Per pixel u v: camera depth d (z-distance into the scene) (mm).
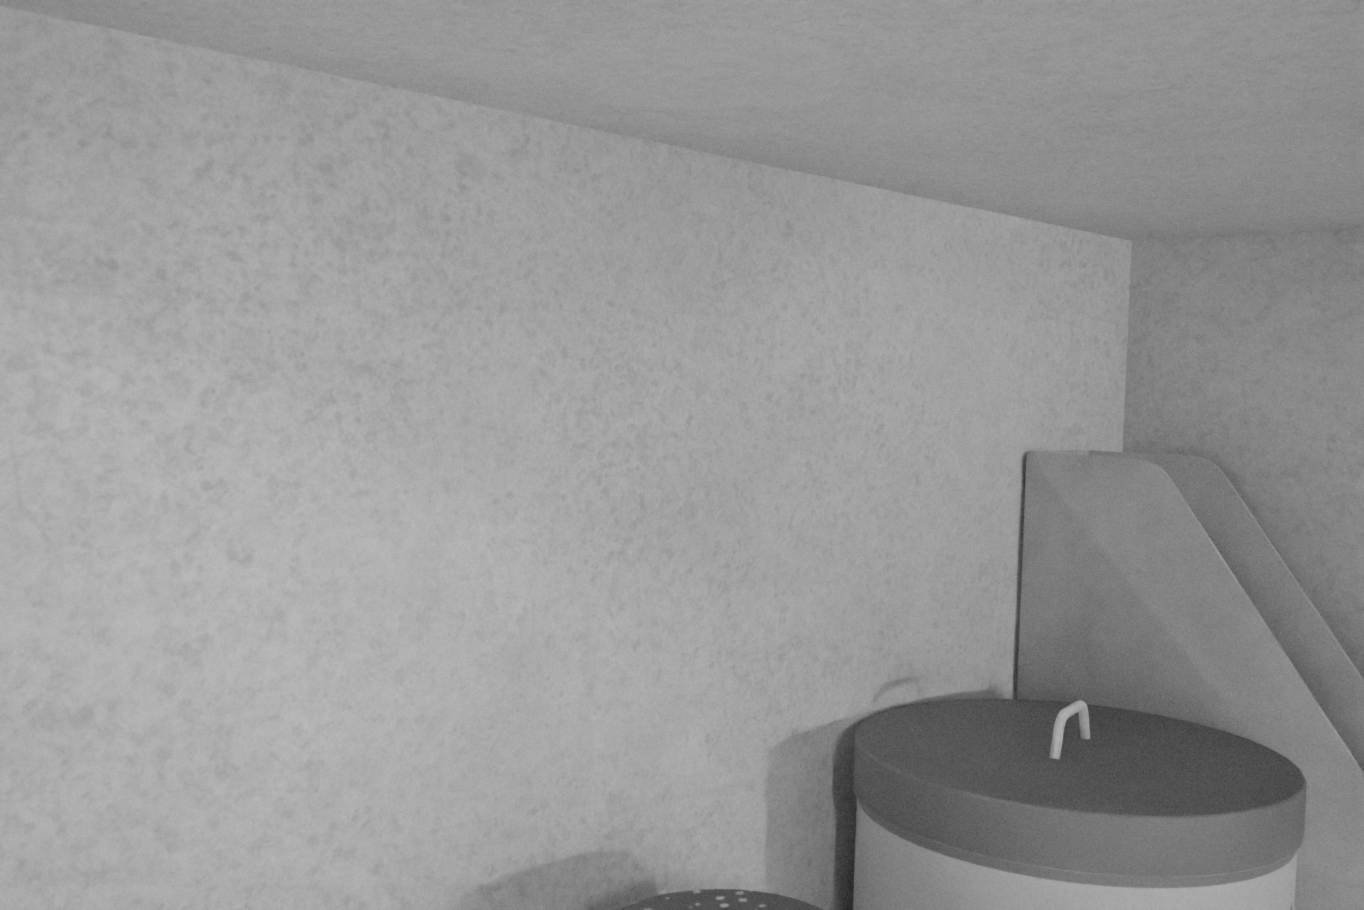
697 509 788
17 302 518
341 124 613
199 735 579
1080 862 707
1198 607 942
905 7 473
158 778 567
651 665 768
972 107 634
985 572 1009
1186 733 880
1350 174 783
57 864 539
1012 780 760
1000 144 725
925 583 955
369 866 642
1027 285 1032
